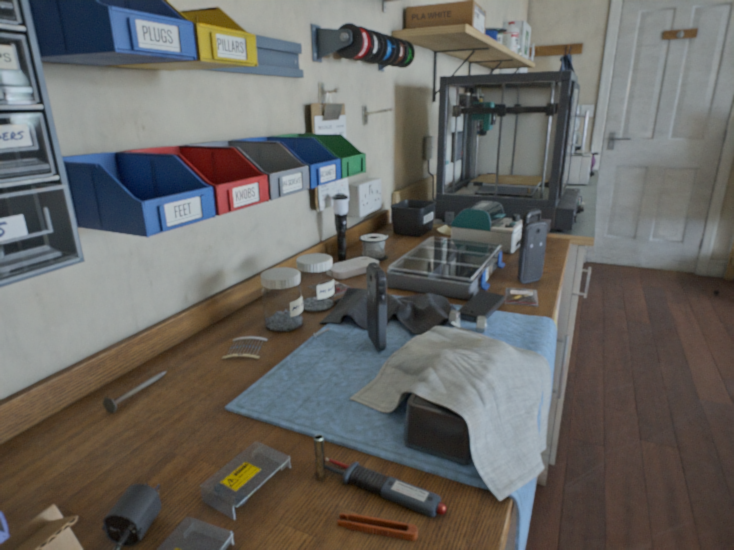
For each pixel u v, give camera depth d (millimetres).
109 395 638
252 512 449
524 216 1070
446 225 1460
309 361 706
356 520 435
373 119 1379
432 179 1896
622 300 3205
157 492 438
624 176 3675
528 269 994
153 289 737
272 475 494
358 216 1287
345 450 528
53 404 598
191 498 467
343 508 452
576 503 1588
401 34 1403
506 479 471
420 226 1365
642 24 3349
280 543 417
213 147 701
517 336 770
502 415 530
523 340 755
